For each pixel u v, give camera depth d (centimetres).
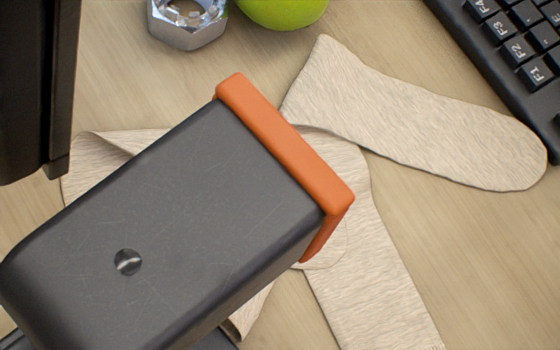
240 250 38.7
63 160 51.1
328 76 63.9
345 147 62.8
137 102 62.2
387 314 58.9
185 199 39.2
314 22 66.8
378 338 58.2
